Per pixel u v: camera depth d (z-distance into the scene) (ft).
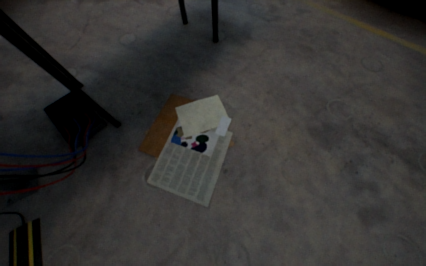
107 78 3.267
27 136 2.743
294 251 2.018
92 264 1.992
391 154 2.523
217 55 3.500
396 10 4.091
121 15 4.166
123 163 2.522
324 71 3.264
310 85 3.119
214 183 2.369
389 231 2.093
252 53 3.511
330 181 2.365
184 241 2.079
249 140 2.655
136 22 4.033
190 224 2.159
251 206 2.240
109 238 2.104
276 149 2.583
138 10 4.249
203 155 2.532
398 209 2.199
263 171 2.440
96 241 2.092
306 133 2.694
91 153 2.599
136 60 3.471
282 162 2.491
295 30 3.816
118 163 2.523
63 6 4.377
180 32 3.845
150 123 2.816
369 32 3.749
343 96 2.999
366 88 3.069
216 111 2.863
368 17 3.986
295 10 4.151
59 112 2.923
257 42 3.658
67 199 2.312
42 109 2.971
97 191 2.352
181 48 3.610
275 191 2.318
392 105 2.901
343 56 3.434
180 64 3.403
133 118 2.863
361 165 2.457
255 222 2.158
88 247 2.066
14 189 2.308
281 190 2.323
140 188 2.361
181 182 2.378
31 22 4.094
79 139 2.555
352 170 2.428
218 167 2.469
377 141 2.617
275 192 2.312
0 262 2.013
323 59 3.405
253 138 2.669
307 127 2.740
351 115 2.824
